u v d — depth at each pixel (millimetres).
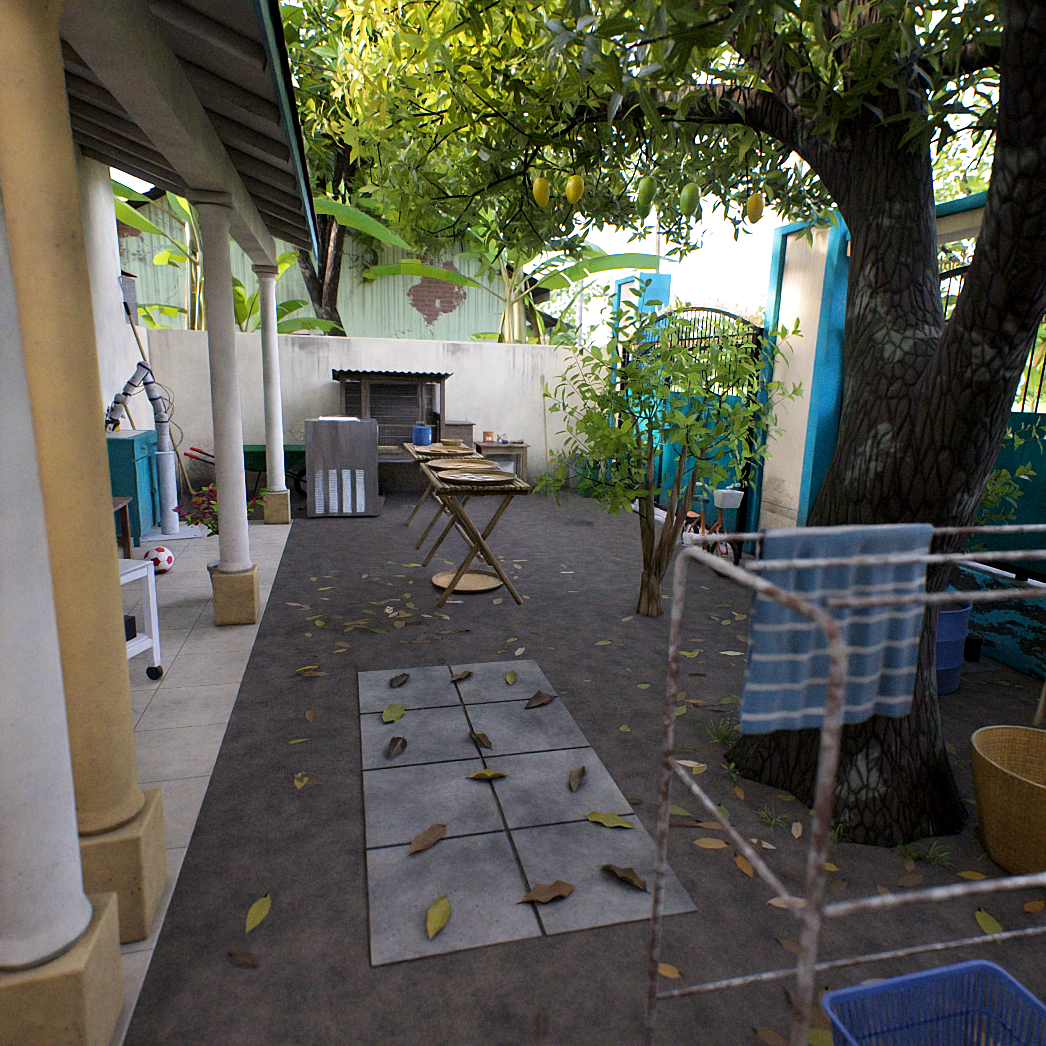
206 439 8120
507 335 9739
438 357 8550
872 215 2396
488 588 4835
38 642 1356
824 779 930
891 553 1369
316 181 10429
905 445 2192
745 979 1556
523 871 2161
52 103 1537
